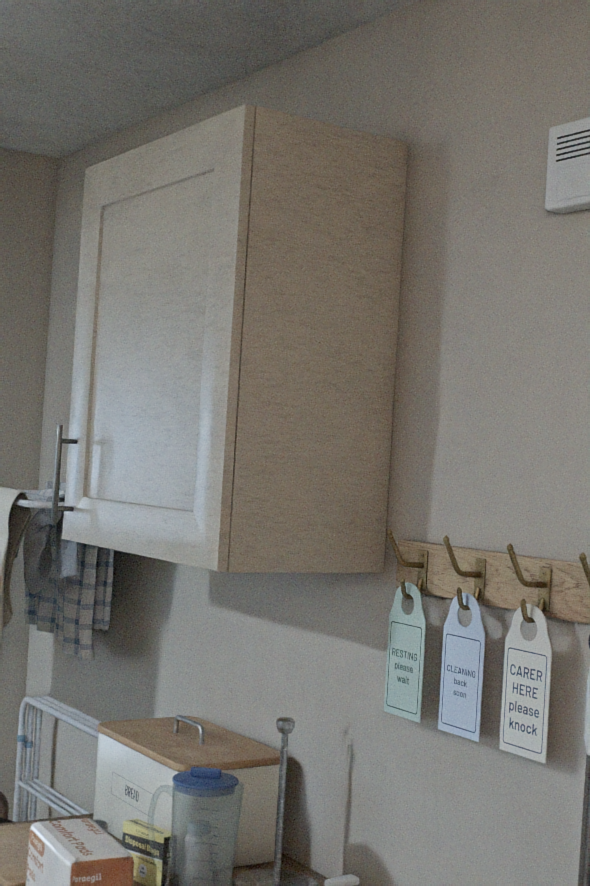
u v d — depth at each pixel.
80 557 2.801
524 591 1.760
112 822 2.307
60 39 2.374
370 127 2.165
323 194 1.976
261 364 1.917
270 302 1.924
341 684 2.141
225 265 1.914
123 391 2.206
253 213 1.904
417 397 2.014
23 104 2.840
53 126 3.018
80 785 3.003
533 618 1.704
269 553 1.932
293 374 1.951
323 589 2.202
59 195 3.331
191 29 2.276
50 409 3.296
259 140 1.907
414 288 2.037
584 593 1.665
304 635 2.243
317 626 2.211
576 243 1.739
